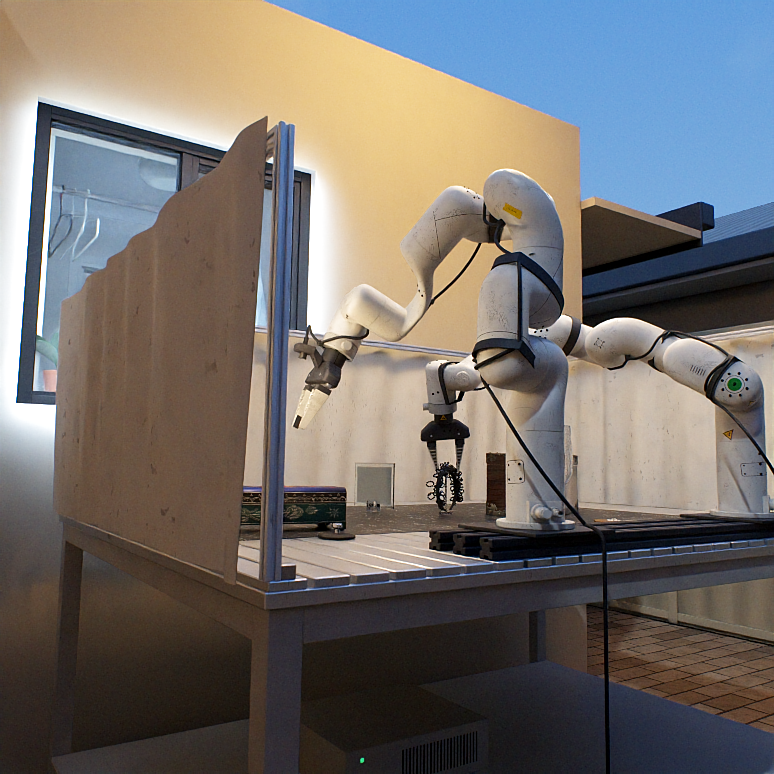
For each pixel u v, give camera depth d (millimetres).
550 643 3012
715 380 1450
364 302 1389
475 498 2713
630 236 3733
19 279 1988
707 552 1288
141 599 2101
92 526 1562
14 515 1934
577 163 3363
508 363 1106
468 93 3006
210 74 2359
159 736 1930
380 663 2539
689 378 1488
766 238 4925
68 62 2109
